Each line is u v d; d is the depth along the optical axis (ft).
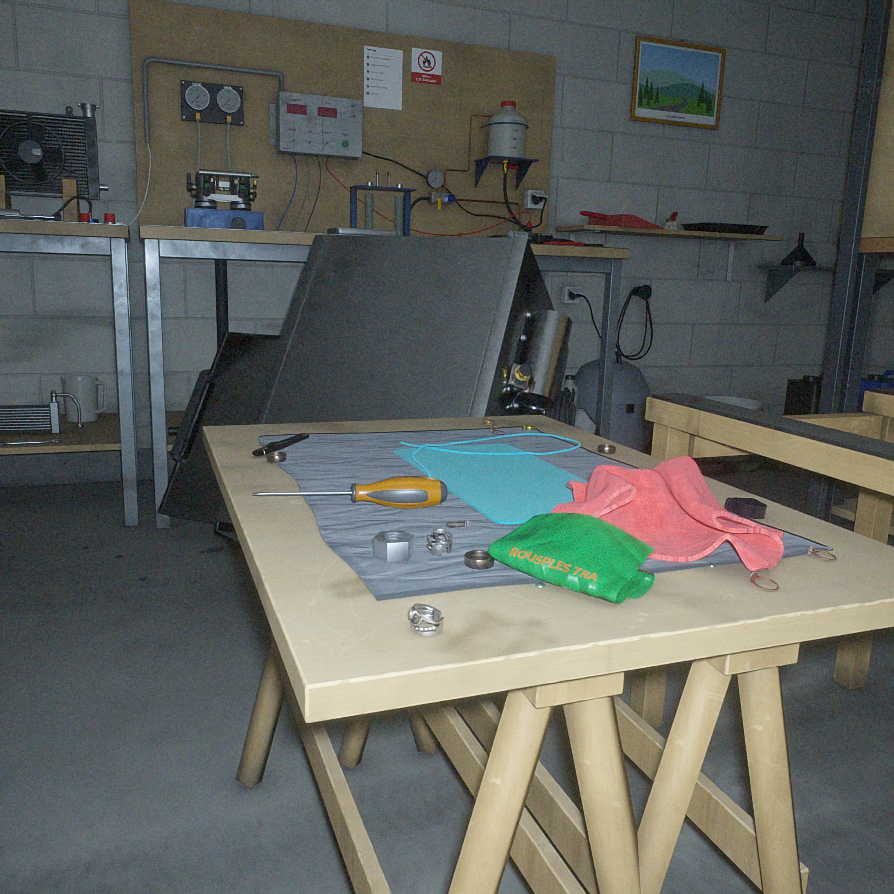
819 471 3.357
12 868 3.521
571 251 8.994
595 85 10.964
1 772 4.177
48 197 8.962
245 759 4.100
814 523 2.635
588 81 10.917
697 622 1.840
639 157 11.415
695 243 12.027
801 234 12.156
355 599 1.906
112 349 9.507
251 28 9.273
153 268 7.584
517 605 1.902
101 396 9.568
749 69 11.752
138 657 5.442
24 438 8.061
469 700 3.404
